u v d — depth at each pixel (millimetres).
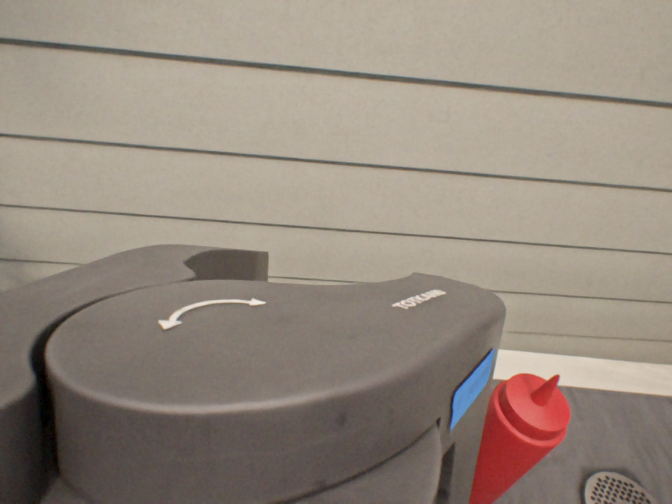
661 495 397
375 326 57
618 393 488
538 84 435
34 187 530
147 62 426
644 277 647
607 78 431
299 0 385
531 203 548
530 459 278
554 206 552
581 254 615
